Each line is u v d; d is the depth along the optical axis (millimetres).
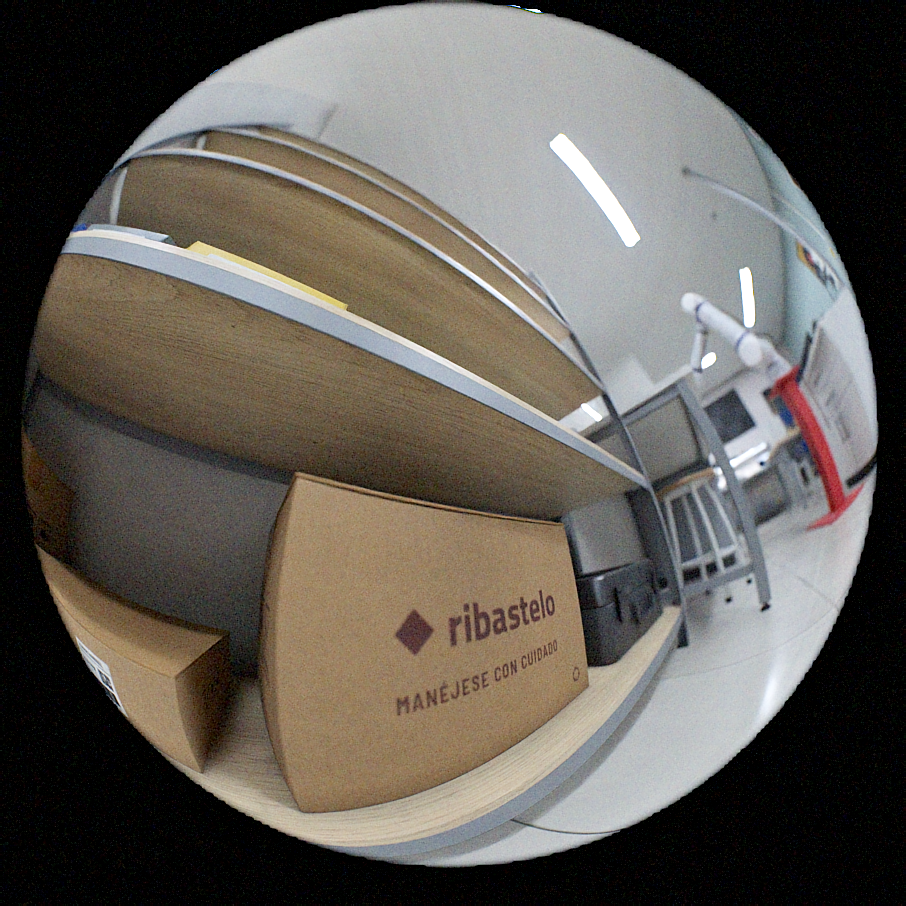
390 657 134
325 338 216
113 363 167
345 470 447
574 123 991
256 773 52
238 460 387
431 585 181
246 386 252
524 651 200
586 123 968
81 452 184
